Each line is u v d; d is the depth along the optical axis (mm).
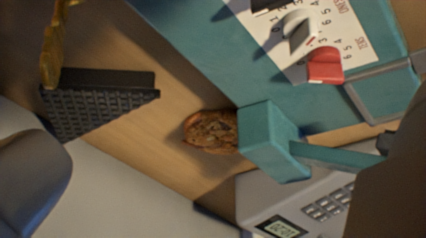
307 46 329
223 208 768
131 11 380
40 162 124
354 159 401
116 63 439
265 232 635
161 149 588
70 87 428
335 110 450
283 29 339
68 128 487
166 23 347
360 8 333
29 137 127
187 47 370
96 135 558
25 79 461
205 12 337
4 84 469
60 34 296
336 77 364
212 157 607
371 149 549
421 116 54
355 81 400
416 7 375
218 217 794
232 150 561
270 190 604
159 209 663
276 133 420
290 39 344
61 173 129
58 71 295
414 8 376
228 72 398
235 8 333
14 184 115
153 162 621
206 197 727
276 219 613
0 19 389
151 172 648
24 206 115
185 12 337
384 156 390
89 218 546
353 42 364
